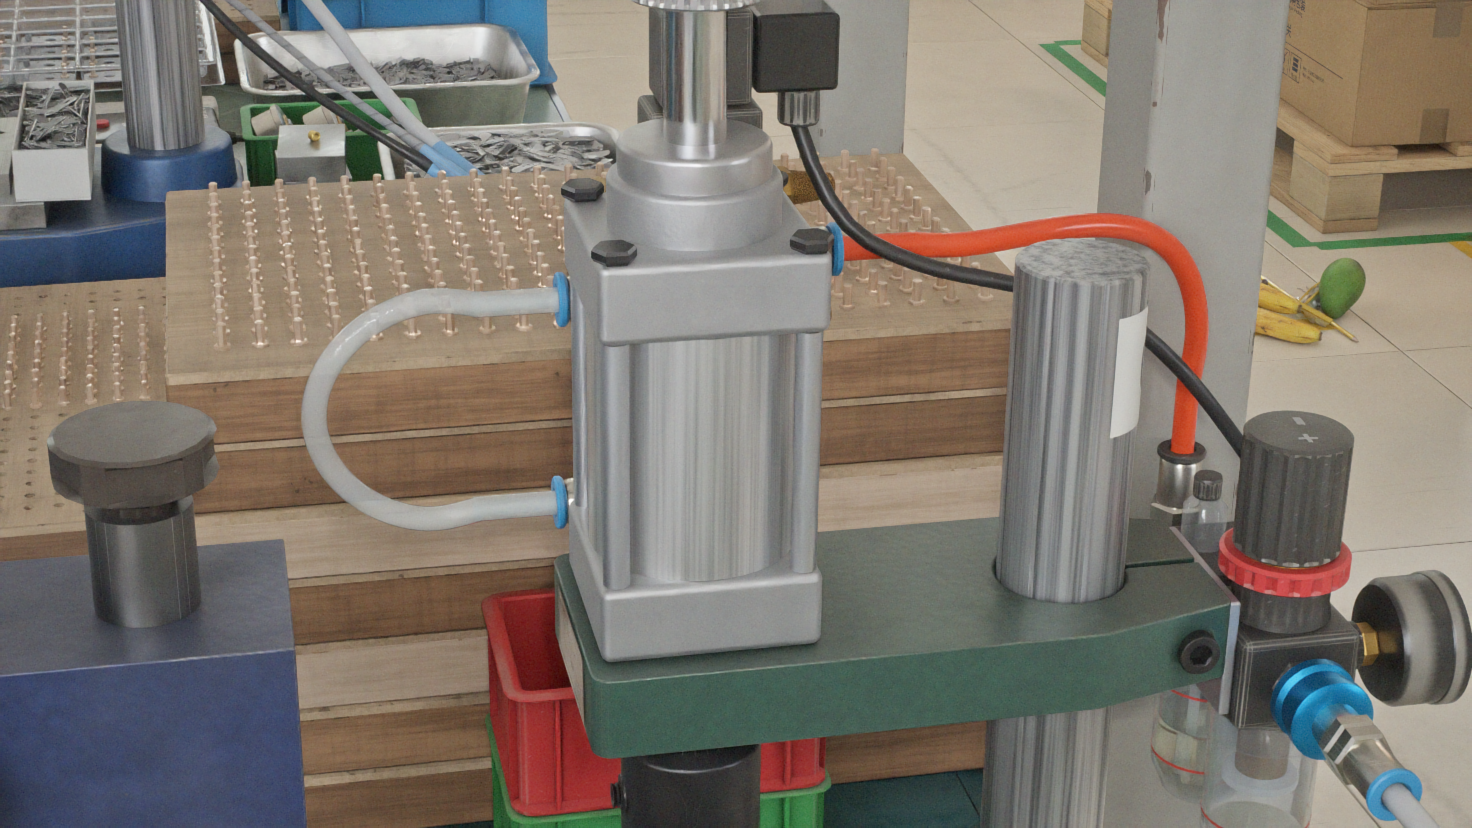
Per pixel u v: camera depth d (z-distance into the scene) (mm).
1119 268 722
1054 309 716
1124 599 753
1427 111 4045
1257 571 755
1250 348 854
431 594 1006
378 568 994
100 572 685
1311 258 3958
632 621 706
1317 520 749
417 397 967
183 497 671
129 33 1615
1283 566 755
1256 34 807
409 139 1550
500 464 990
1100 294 711
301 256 1067
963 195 4230
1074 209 4169
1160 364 848
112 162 1639
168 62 1621
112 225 1595
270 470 970
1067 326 716
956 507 1038
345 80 1973
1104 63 5000
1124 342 721
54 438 675
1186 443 843
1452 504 3112
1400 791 703
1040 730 770
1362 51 3979
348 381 959
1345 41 4035
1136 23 818
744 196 673
